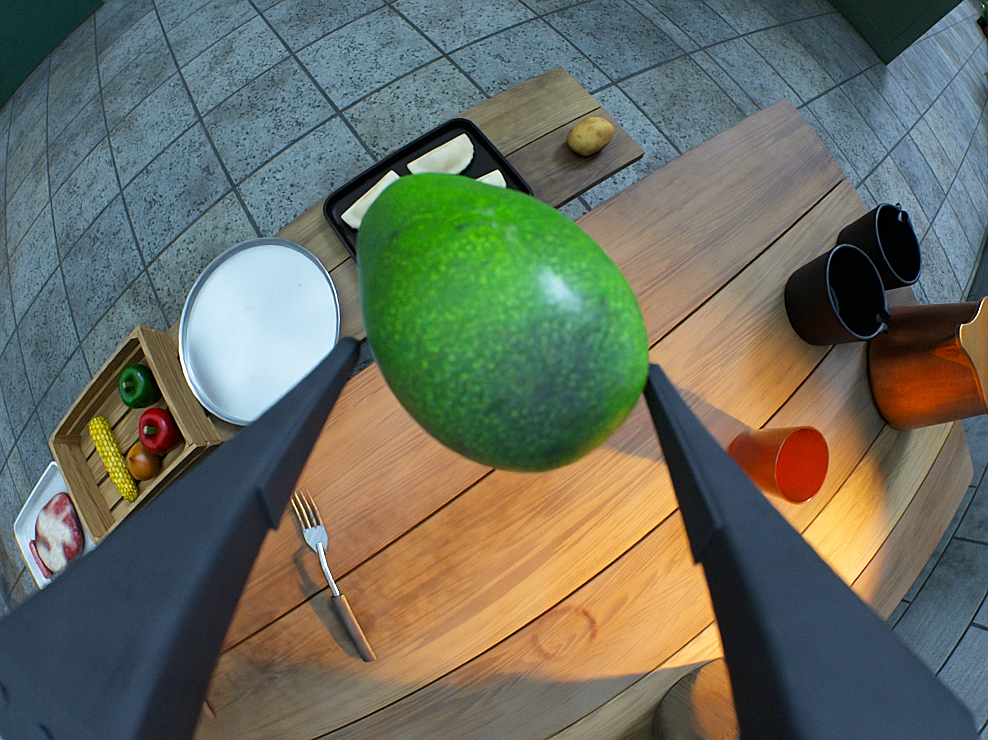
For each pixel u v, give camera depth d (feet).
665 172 1.507
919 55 5.287
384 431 1.352
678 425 0.294
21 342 3.345
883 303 1.254
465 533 1.345
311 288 2.301
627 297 0.316
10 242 3.393
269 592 1.268
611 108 4.161
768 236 1.524
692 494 0.248
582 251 0.307
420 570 1.323
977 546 1.988
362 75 3.984
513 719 1.293
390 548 1.321
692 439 0.278
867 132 4.586
